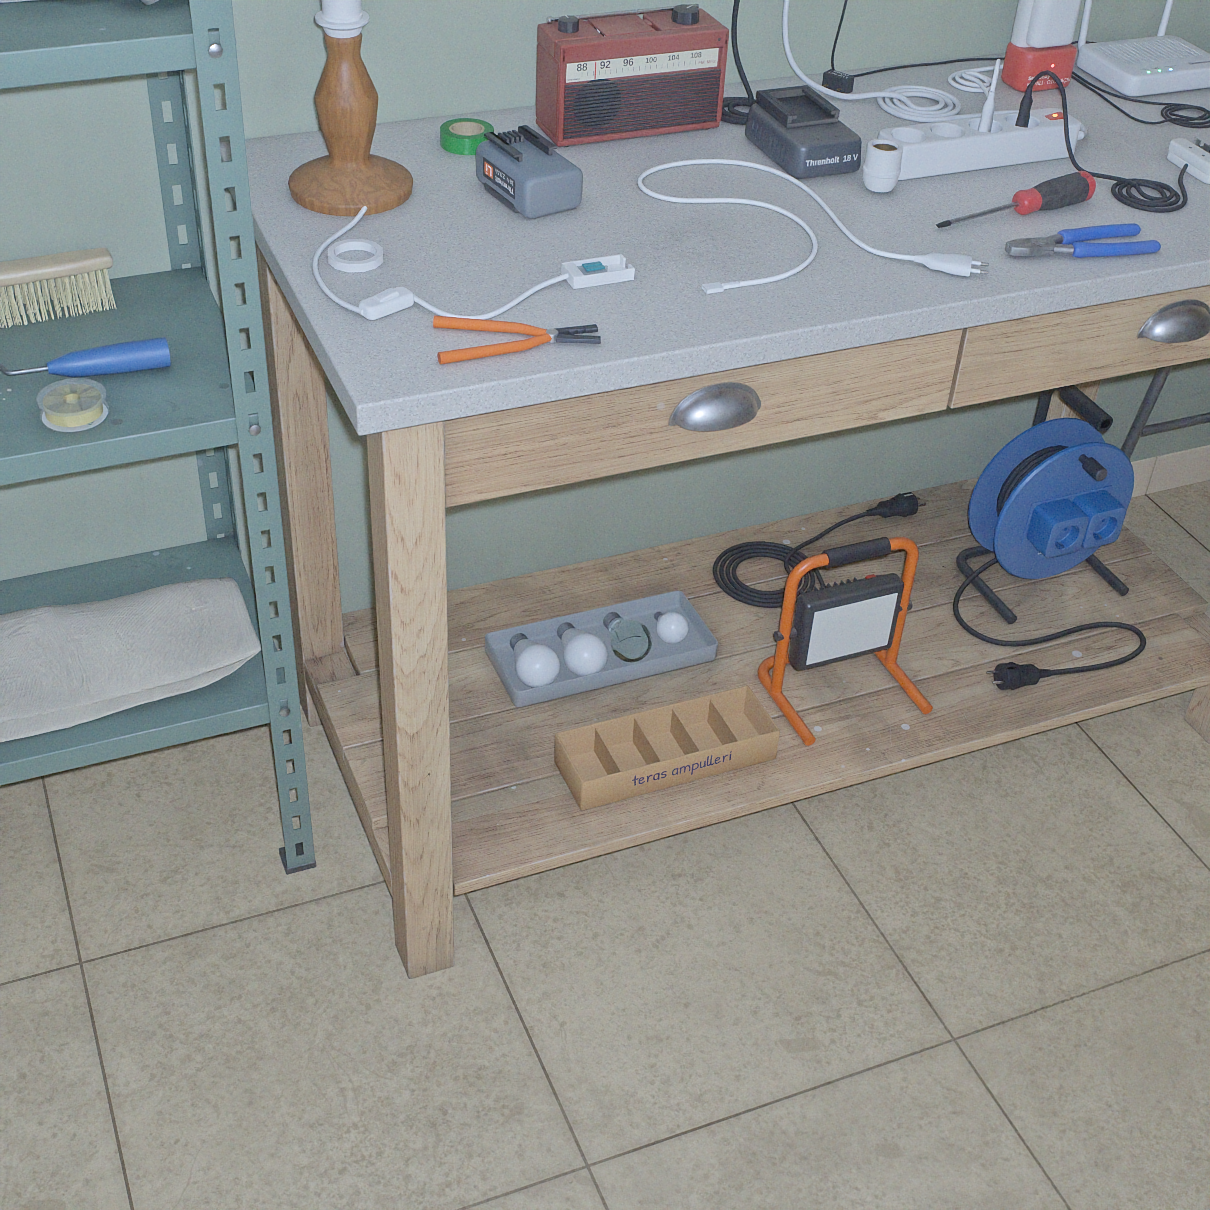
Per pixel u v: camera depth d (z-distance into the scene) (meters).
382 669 1.721
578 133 1.865
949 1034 1.960
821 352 1.591
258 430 1.684
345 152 1.708
